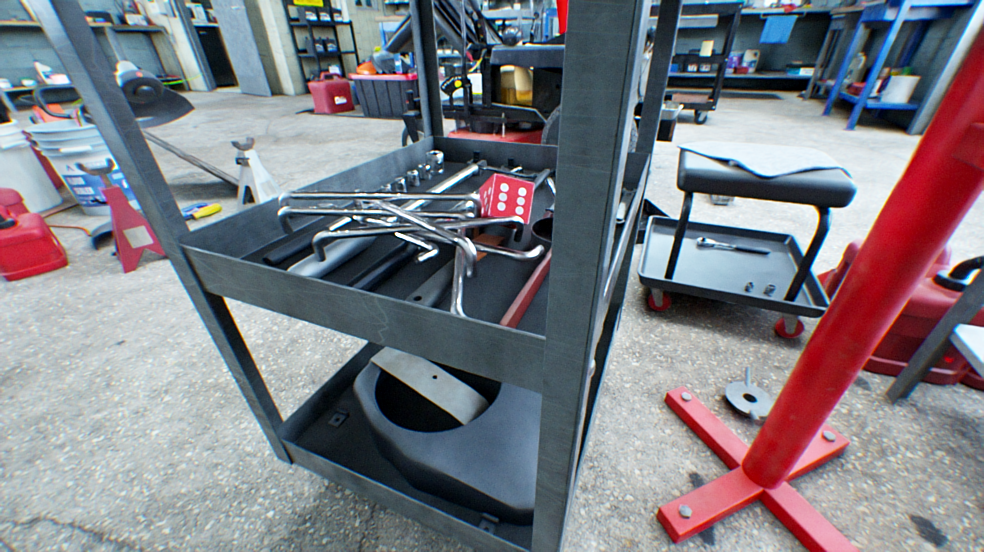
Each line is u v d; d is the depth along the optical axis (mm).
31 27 4764
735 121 3390
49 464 709
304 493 657
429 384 625
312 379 878
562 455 305
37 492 665
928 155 363
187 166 2392
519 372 280
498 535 485
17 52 4744
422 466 499
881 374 869
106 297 1172
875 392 826
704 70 5274
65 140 1547
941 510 621
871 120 3349
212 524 617
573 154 184
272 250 475
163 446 737
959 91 338
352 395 678
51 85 1716
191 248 373
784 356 921
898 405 796
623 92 163
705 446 723
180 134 3222
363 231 394
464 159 785
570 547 583
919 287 782
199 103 4824
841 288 460
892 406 794
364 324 325
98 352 964
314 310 344
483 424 540
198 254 373
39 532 610
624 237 395
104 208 1708
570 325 236
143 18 5597
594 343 256
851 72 3663
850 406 795
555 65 1678
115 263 1352
